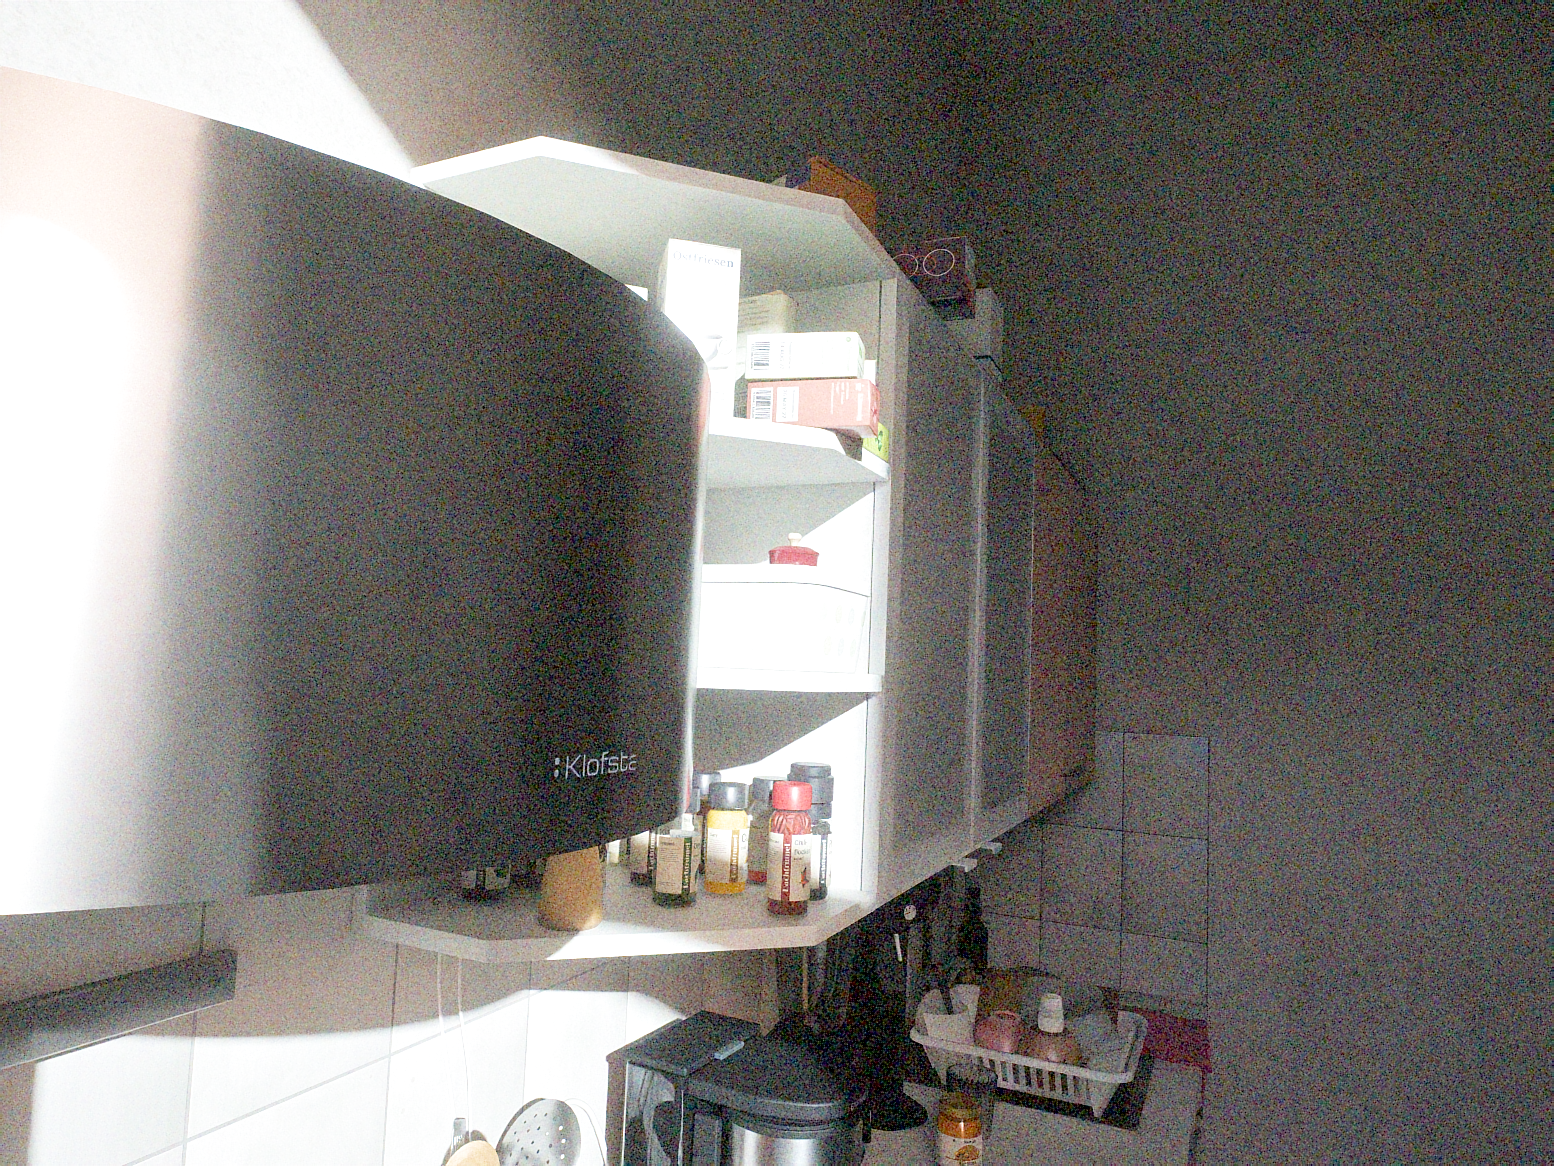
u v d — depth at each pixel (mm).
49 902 239
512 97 1065
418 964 935
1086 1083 1749
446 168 903
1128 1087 1857
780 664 910
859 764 1054
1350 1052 2223
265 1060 787
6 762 237
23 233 245
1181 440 2512
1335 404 2367
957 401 1323
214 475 263
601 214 964
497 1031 1034
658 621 404
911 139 2341
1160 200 2593
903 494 1114
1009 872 2585
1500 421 2218
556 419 341
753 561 1134
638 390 385
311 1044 827
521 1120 972
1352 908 2250
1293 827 2318
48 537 243
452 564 307
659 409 401
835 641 959
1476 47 2309
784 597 908
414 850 295
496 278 322
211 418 263
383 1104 896
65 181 249
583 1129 1168
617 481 371
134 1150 692
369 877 285
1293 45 2486
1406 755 2234
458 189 924
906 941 1787
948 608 1282
